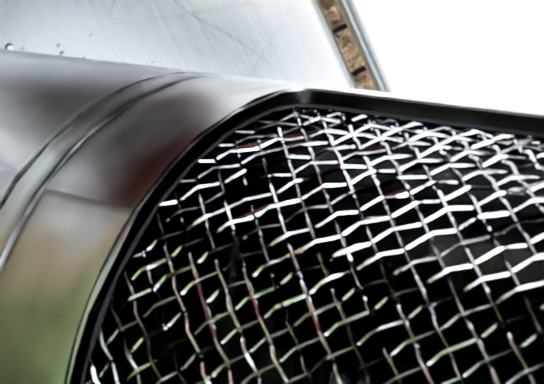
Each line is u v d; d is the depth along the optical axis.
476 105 0.095
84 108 0.107
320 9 0.259
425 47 0.265
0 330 0.095
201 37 0.256
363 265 0.081
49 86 0.114
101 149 0.100
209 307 0.087
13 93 0.114
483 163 0.086
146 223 0.093
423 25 0.263
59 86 0.114
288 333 0.082
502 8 0.265
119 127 0.102
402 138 0.097
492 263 0.078
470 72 0.269
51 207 0.097
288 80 0.263
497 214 0.079
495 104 0.273
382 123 0.098
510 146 0.090
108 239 0.092
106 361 0.091
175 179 0.095
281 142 0.097
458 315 0.074
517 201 0.082
